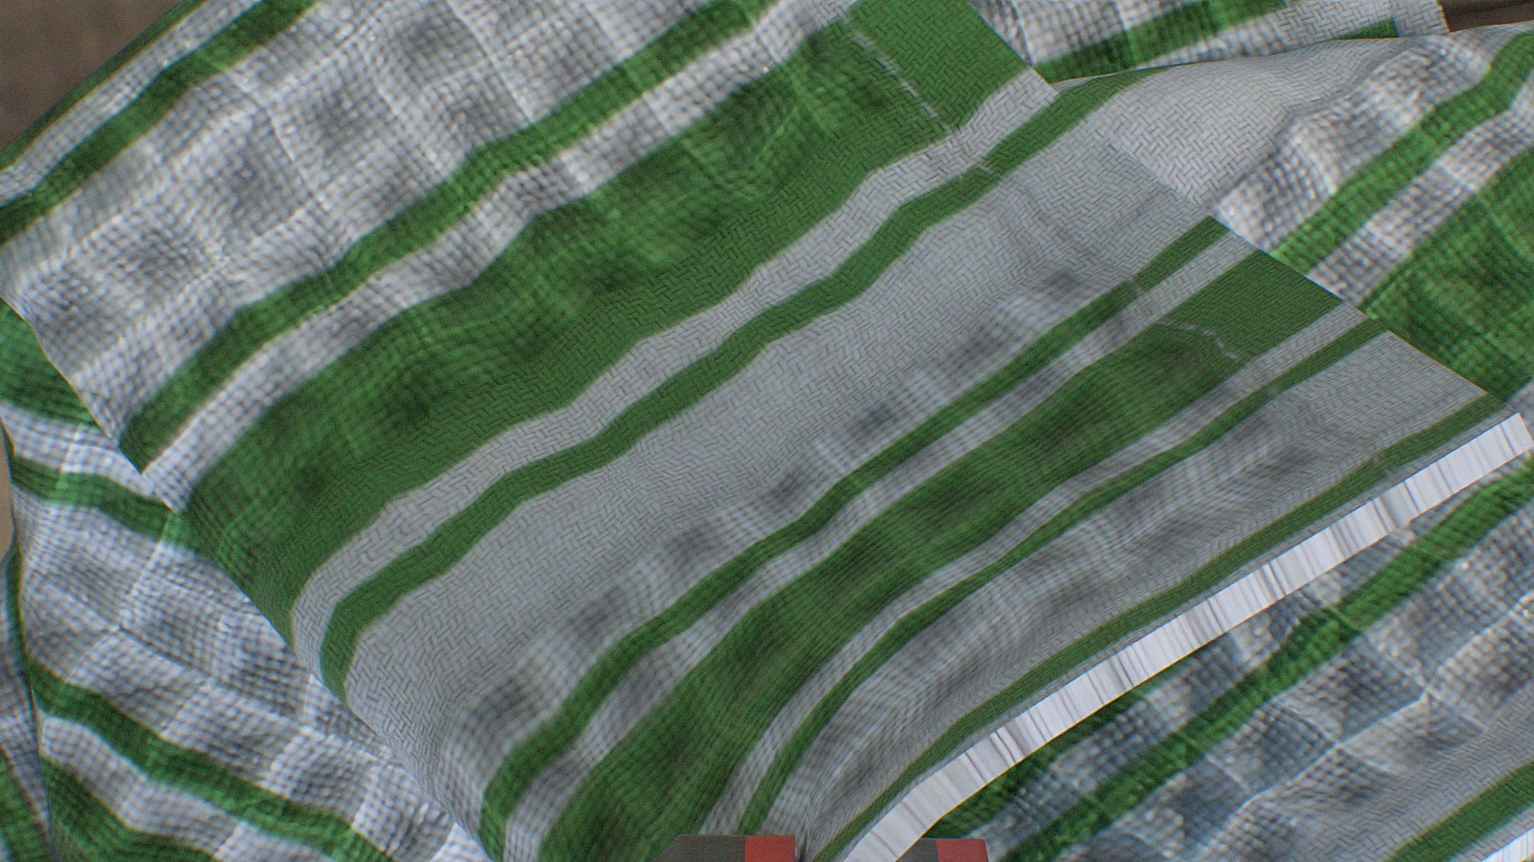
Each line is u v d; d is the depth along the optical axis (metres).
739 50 0.278
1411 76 0.287
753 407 0.262
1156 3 0.301
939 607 0.226
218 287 0.272
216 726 0.297
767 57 0.278
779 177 0.274
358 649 0.258
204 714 0.297
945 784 0.202
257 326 0.271
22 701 0.306
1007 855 0.250
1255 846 0.246
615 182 0.275
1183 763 0.254
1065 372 0.249
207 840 0.296
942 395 0.254
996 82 0.273
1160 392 0.239
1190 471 0.224
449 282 0.272
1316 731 0.255
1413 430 0.212
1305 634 0.263
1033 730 0.203
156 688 0.298
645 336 0.269
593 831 0.238
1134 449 0.233
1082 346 0.251
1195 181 0.279
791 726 0.227
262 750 0.296
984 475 0.242
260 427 0.268
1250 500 0.215
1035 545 0.226
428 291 0.272
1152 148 0.279
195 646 0.297
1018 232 0.264
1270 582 0.205
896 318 0.263
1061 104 0.270
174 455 0.270
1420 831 0.245
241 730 0.296
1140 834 0.249
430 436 0.266
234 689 0.297
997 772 0.203
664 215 0.274
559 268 0.273
